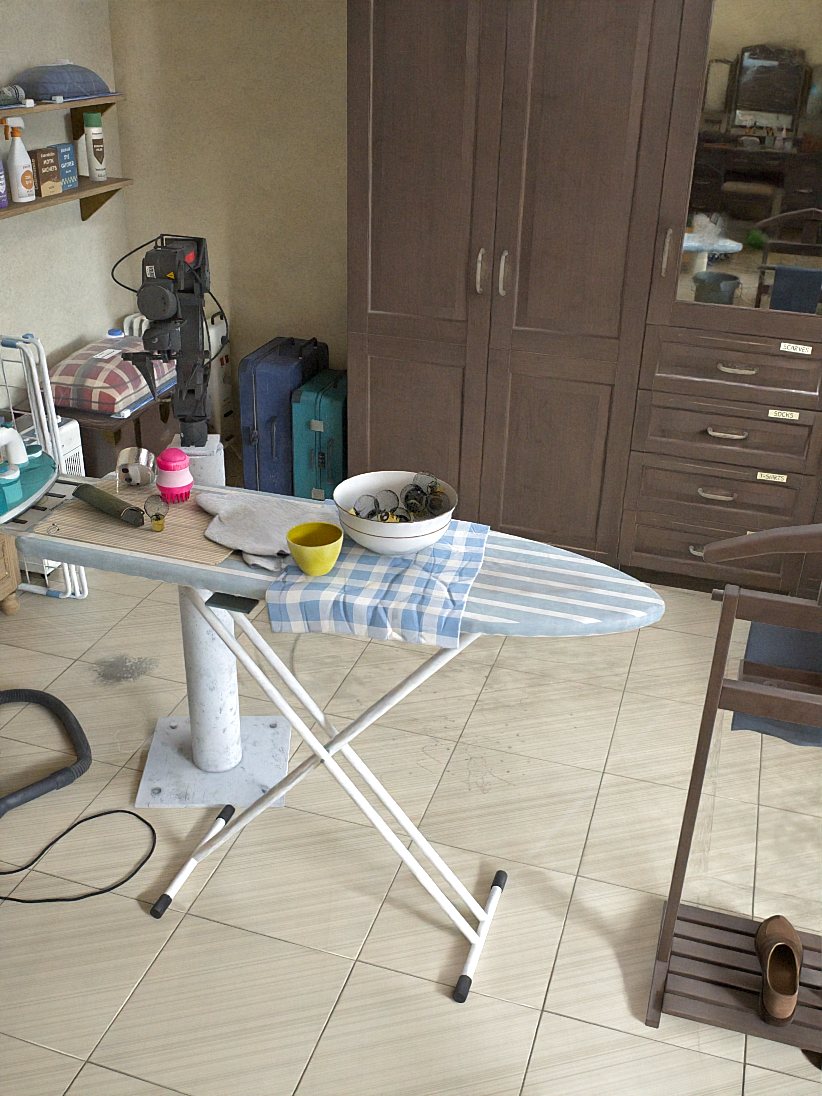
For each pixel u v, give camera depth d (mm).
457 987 2175
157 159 4284
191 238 2270
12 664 3226
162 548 1969
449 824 2651
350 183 3436
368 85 3285
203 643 2600
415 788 2770
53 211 3970
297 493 4098
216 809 2676
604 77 3075
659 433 3491
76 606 3543
